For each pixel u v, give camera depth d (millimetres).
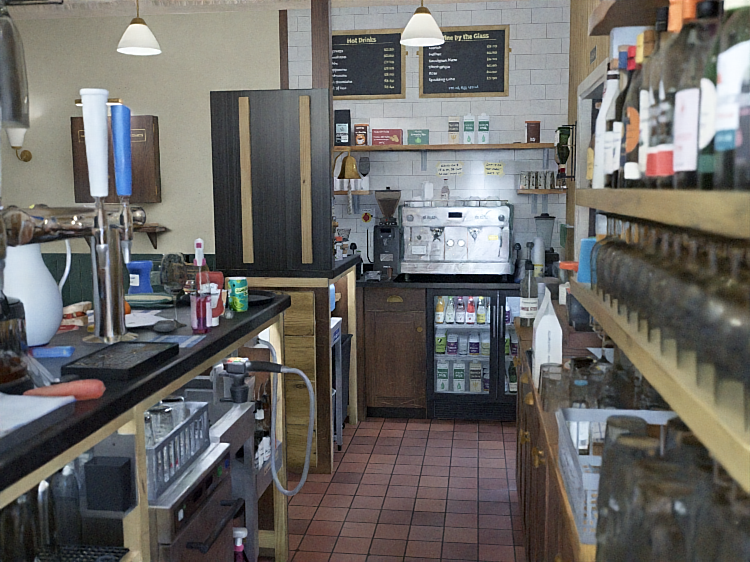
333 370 4520
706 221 899
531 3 5150
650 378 1182
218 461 2160
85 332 2296
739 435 802
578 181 4584
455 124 5167
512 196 5319
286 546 3164
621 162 1546
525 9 5159
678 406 1019
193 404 2237
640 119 1384
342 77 5366
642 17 1701
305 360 3977
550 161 5257
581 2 4553
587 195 1890
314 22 3853
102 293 2101
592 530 1405
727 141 894
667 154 1185
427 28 4052
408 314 4957
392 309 4966
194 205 5623
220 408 2679
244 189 3924
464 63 5247
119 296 2124
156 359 1849
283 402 3094
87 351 2028
